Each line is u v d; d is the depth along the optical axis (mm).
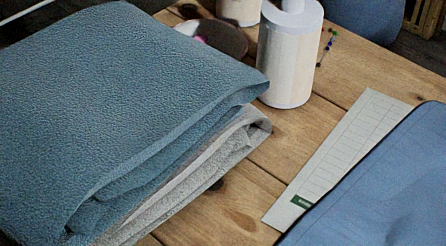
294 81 796
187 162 676
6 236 576
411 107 841
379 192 727
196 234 681
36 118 610
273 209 707
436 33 2474
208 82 676
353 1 2256
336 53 923
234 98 702
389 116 826
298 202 715
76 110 629
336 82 875
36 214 553
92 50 715
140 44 721
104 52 713
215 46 900
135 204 621
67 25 743
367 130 805
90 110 636
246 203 714
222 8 950
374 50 931
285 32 746
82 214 569
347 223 694
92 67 694
